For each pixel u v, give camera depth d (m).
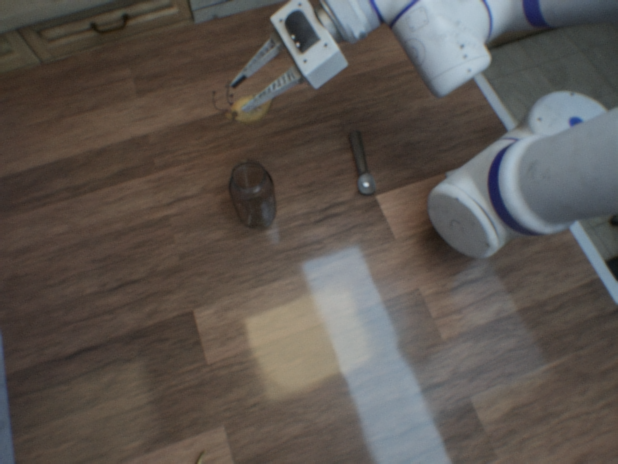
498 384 0.833
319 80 0.664
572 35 2.283
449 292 0.902
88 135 1.045
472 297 0.898
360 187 0.979
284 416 0.809
